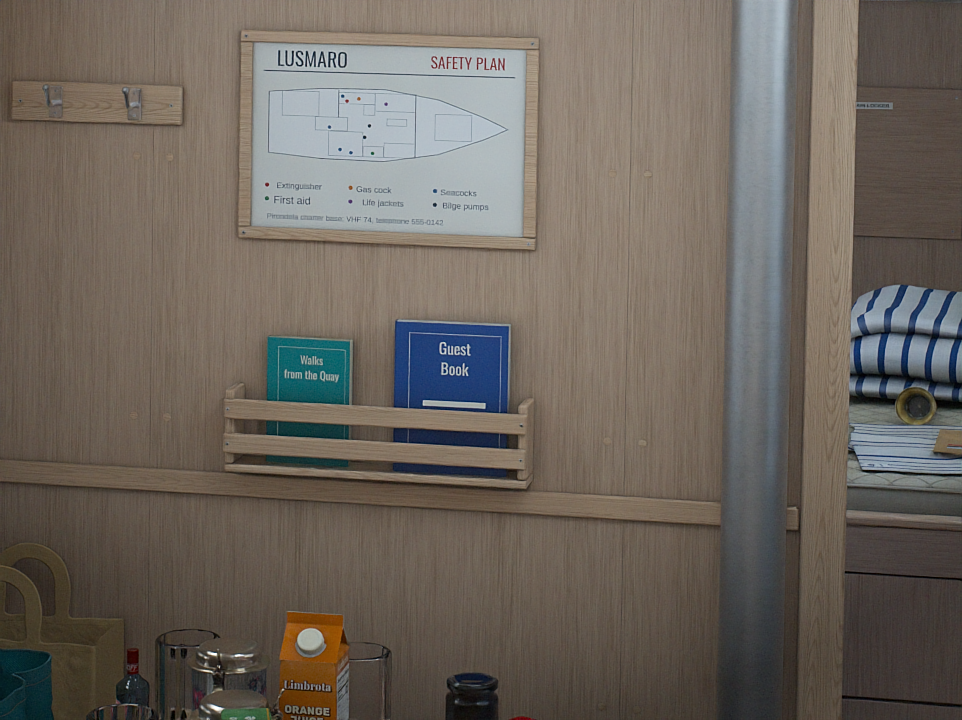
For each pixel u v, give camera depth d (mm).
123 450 3850
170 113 3800
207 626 3838
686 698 3708
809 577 3655
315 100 3767
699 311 3680
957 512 4731
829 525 3646
